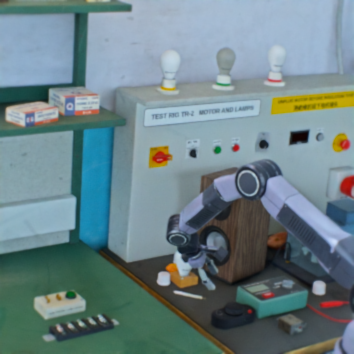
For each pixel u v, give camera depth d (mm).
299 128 2866
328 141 2958
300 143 2881
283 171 2887
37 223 2509
